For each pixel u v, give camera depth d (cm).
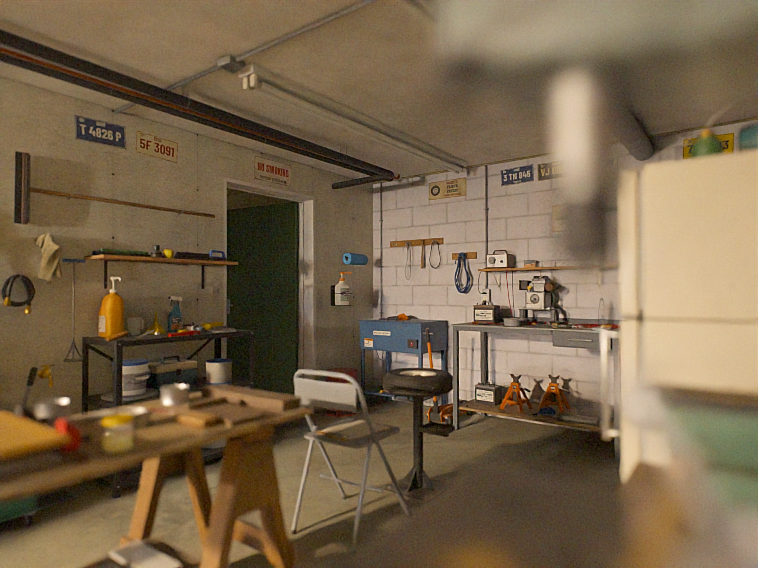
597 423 357.1
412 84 284.3
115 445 130.5
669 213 140.2
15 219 279.5
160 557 159.9
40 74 273.3
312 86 286.8
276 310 490.7
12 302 274.0
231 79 277.7
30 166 280.1
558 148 37.5
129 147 332.5
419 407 292.7
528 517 43.8
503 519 43.4
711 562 26.5
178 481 306.2
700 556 27.1
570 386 420.7
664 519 32.7
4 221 277.2
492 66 36.4
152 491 180.4
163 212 350.9
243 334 353.3
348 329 511.4
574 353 418.9
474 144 400.4
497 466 56.4
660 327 141.3
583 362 414.6
